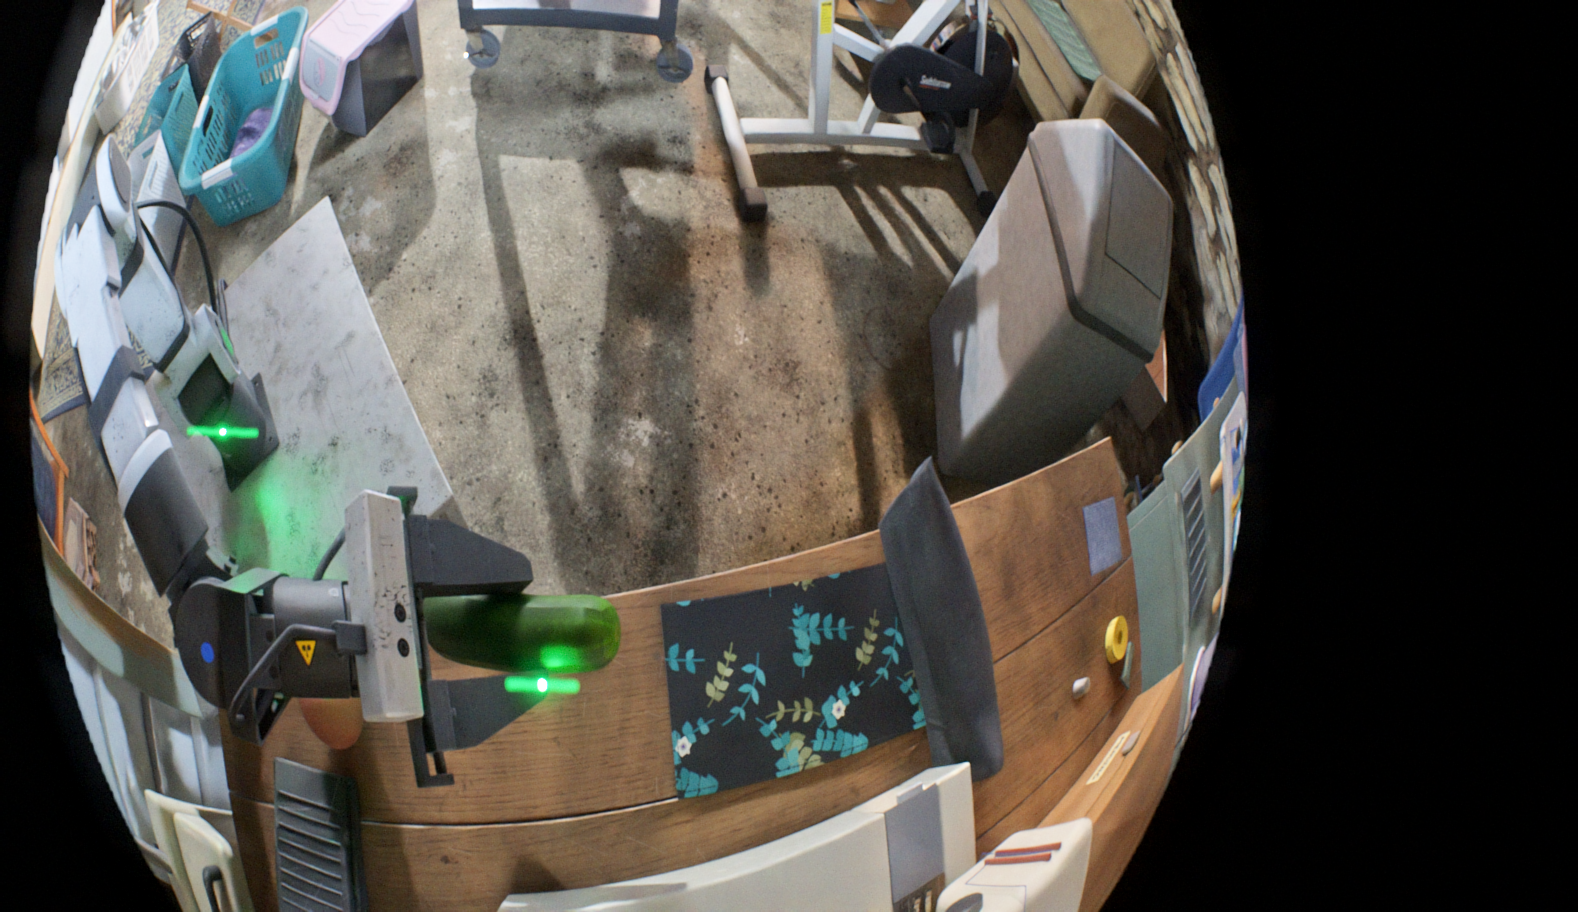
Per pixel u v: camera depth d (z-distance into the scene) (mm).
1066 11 1873
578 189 1593
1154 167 1519
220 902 378
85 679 360
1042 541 518
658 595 483
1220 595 341
